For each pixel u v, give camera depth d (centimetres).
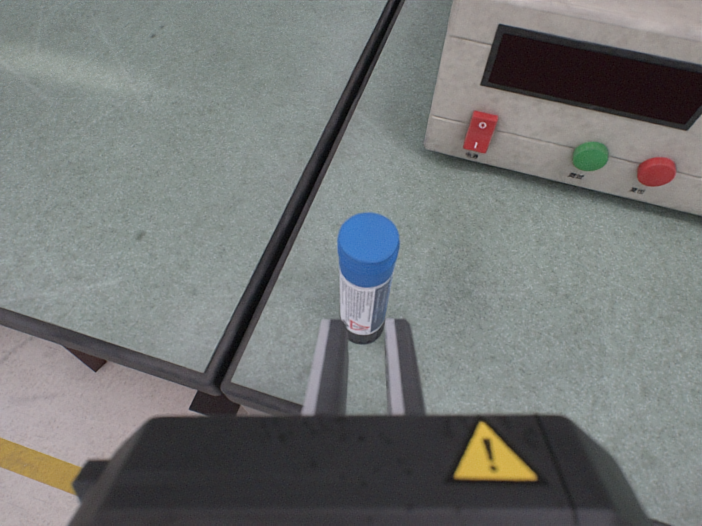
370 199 31.0
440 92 27.6
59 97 35.2
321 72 37.7
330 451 8.8
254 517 7.7
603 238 29.9
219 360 25.1
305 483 8.2
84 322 25.7
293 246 28.8
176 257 28.1
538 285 27.9
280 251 30.0
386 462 8.6
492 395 24.3
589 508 7.7
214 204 30.3
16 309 26.0
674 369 25.4
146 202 30.2
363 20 41.8
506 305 27.1
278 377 24.5
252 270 27.8
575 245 29.5
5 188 30.4
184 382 25.5
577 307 27.2
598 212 31.0
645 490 22.2
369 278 18.7
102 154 32.3
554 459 8.5
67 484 89.9
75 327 25.5
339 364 13.4
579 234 30.0
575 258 29.0
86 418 96.5
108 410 97.5
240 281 27.4
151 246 28.5
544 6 21.8
